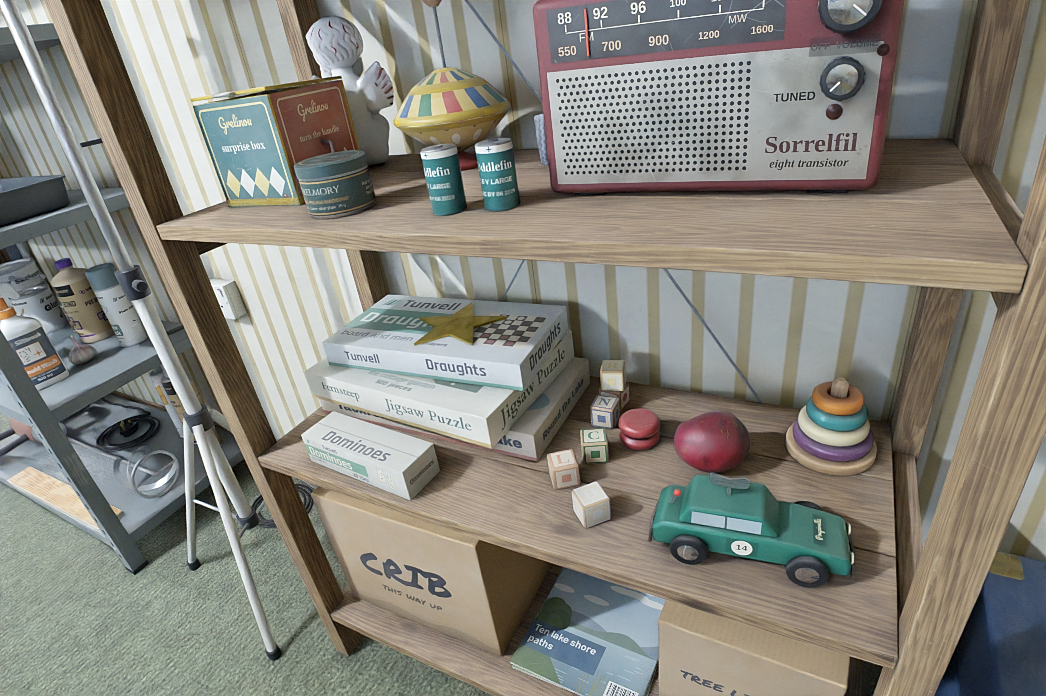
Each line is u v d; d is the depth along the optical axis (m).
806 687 0.648
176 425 1.640
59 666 1.134
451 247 0.482
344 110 0.703
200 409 1.071
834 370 0.764
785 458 0.705
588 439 0.735
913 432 0.691
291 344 1.327
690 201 0.476
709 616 0.716
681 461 0.726
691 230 0.413
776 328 0.773
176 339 1.388
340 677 1.052
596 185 0.511
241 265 1.269
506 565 0.888
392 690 1.019
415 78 0.841
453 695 0.998
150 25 1.040
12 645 1.192
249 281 1.284
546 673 0.871
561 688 0.857
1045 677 0.510
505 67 0.770
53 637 1.200
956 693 0.624
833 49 0.392
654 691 0.835
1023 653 0.533
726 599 0.547
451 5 0.762
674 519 0.587
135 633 1.189
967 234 0.346
